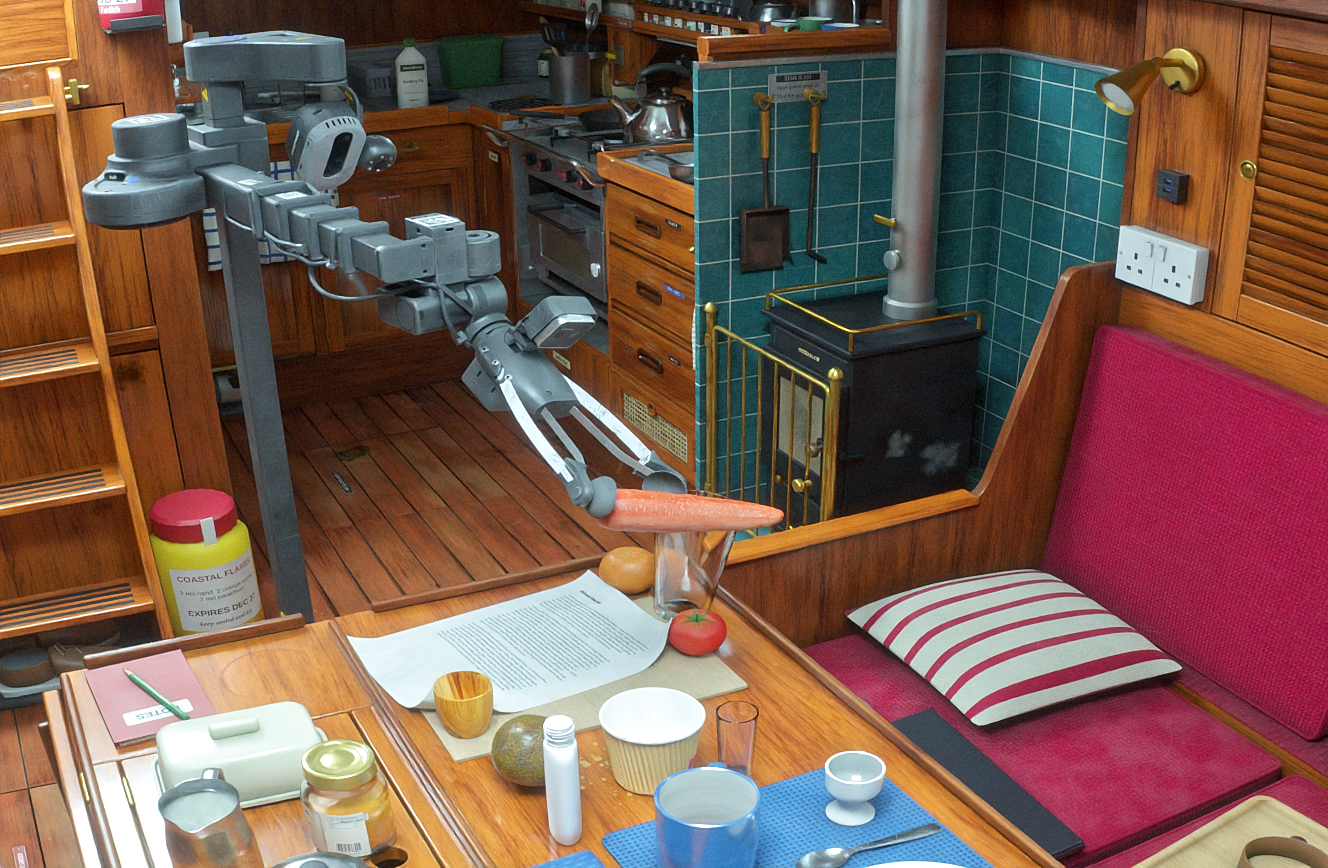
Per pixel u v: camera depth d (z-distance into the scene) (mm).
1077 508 2019
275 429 1754
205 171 1506
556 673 1405
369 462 3581
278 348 3851
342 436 3744
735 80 2022
